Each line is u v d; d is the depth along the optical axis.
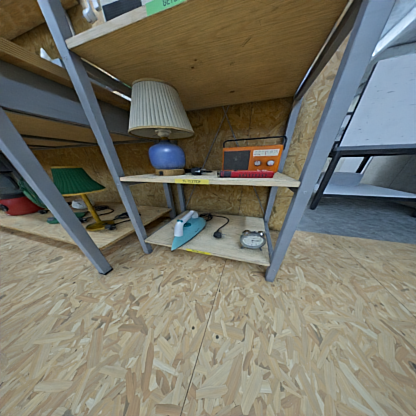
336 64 0.462
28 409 0.250
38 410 0.249
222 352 0.322
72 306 0.431
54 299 0.454
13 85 0.289
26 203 0.859
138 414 0.244
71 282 0.519
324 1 0.216
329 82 0.488
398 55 1.966
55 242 0.789
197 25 0.251
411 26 1.512
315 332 0.357
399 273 0.540
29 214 0.877
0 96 0.277
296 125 0.577
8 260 0.644
